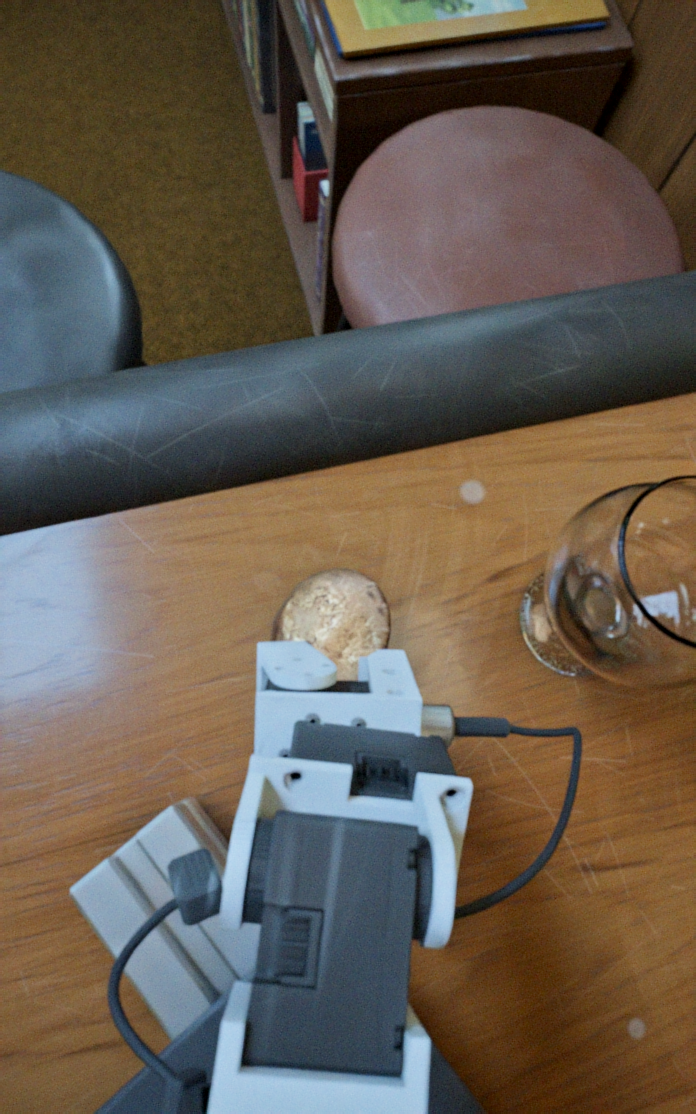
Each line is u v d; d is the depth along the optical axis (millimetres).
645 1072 248
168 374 281
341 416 285
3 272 585
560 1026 249
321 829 108
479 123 683
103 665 267
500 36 764
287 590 281
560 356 298
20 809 251
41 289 585
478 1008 248
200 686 268
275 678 165
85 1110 230
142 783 257
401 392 287
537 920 257
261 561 283
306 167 1251
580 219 655
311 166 1252
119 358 594
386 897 106
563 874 262
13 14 1588
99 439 269
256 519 287
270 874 105
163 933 210
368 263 632
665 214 681
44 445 266
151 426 272
